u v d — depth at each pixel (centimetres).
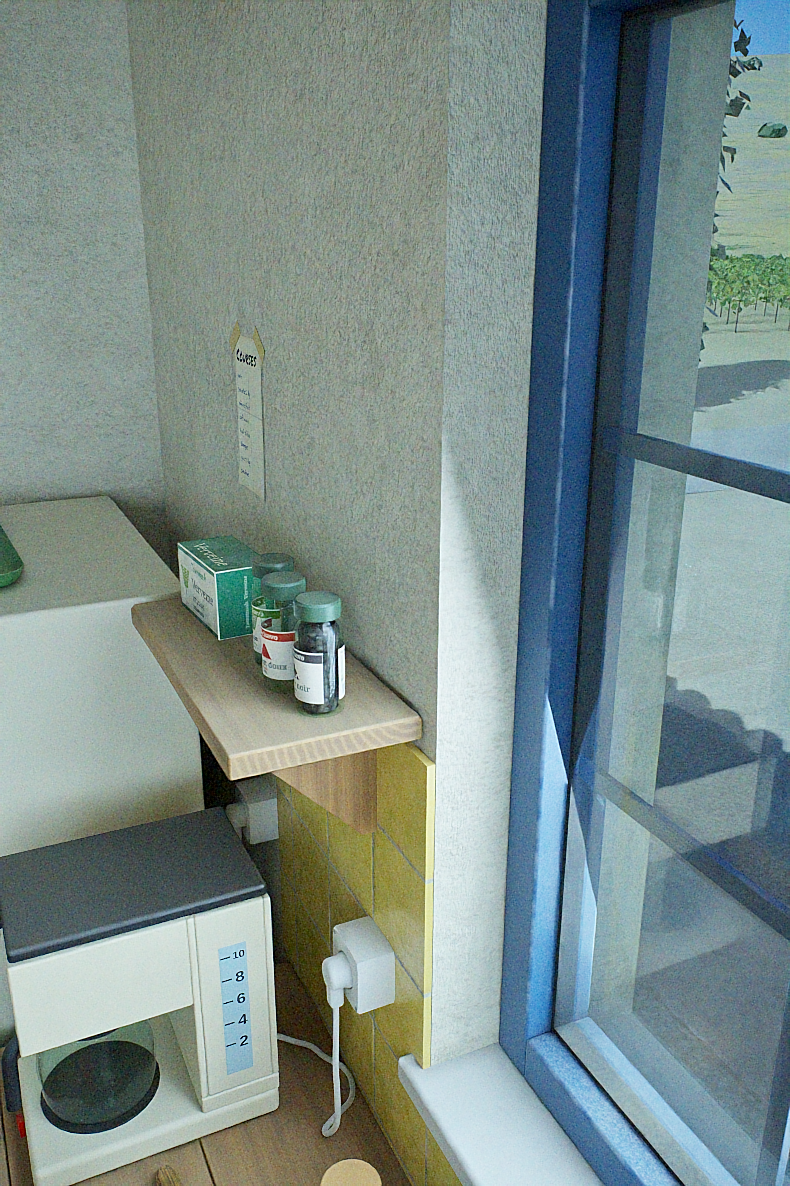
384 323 83.8
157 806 128.8
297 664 85.5
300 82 92.9
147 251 160.6
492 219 73.5
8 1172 107.9
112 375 165.8
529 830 89.0
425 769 87.2
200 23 118.0
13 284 155.3
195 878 105.2
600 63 67.7
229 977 105.6
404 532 86.2
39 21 146.0
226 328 126.3
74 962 97.1
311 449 104.4
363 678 94.6
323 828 116.5
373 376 87.4
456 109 69.7
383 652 94.4
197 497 153.7
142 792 127.2
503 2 68.8
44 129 150.6
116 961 99.1
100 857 108.8
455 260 73.2
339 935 103.2
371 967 100.0
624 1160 82.9
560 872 90.6
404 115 75.4
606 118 69.2
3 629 113.3
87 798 124.2
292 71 94.2
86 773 123.1
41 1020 97.5
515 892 93.1
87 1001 99.1
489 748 89.2
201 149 125.0
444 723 86.1
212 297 130.1
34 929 97.3
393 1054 105.6
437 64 69.9
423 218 75.0
